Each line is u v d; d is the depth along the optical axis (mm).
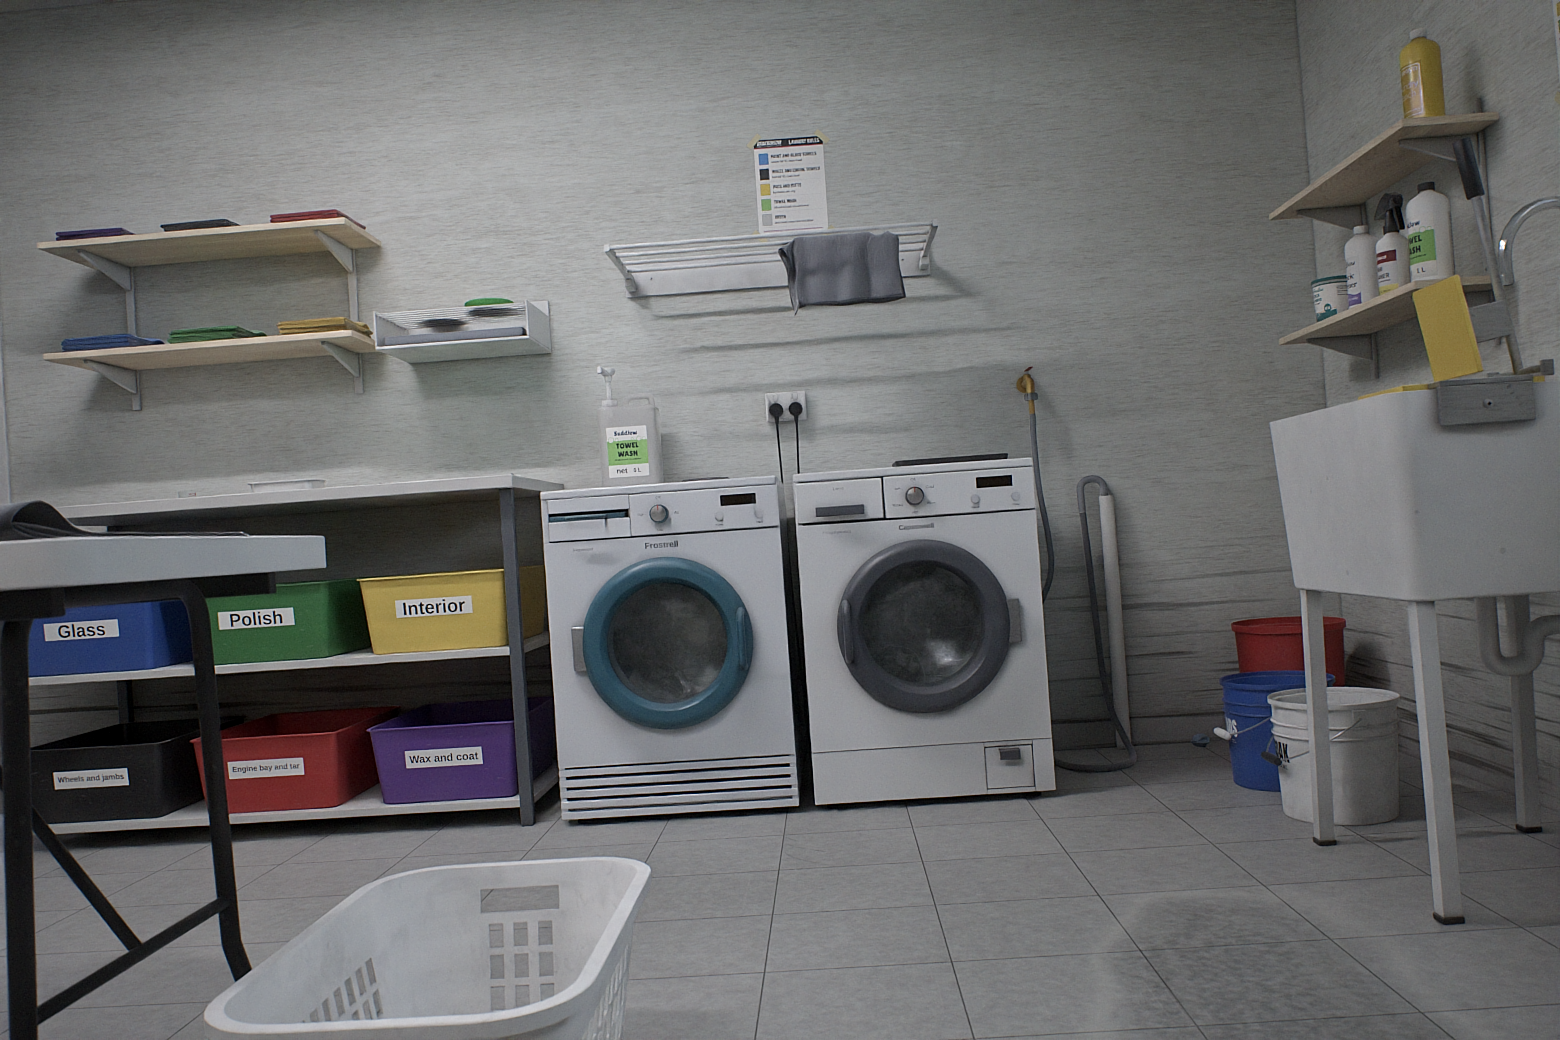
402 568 3757
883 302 3397
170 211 3793
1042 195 3698
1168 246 3683
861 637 3044
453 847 2970
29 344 3805
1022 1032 1671
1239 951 1917
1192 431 3675
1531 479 1962
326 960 1454
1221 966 1860
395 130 3770
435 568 3753
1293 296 3668
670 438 3731
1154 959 1909
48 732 3792
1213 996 1748
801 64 3727
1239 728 3012
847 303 3402
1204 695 3667
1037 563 3061
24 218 3810
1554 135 2454
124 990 2086
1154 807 2888
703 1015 1810
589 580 3100
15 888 1220
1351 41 3324
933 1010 1769
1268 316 3671
